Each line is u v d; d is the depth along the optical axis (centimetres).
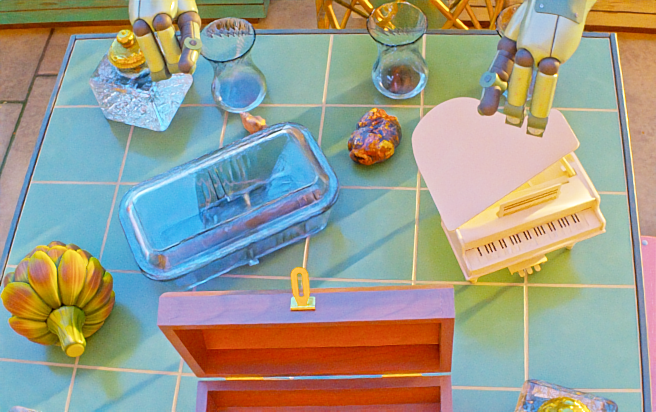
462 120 75.6
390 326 69.9
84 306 76.0
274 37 97.7
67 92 97.0
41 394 78.2
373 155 85.5
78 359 79.7
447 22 111.0
